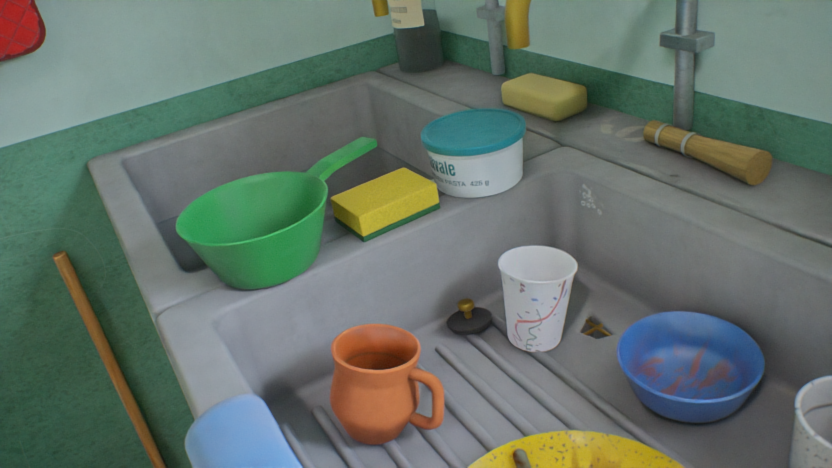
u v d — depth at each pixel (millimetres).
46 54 985
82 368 1172
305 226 619
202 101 1118
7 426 1141
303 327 679
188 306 639
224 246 594
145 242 769
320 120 1179
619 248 748
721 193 673
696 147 723
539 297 663
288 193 714
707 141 714
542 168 782
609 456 548
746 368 599
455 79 1118
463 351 725
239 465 444
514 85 940
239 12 1101
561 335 725
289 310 663
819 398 519
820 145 673
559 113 884
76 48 1002
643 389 572
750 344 598
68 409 1185
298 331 677
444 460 600
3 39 913
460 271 760
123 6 1014
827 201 632
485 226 756
